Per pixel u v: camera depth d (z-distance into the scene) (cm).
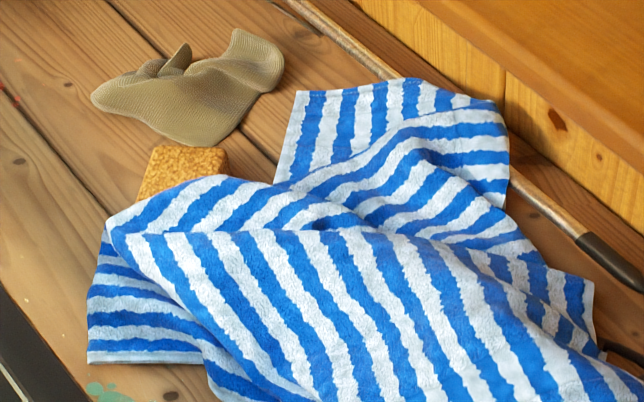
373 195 98.7
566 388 76.7
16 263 98.0
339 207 94.4
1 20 118.3
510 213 99.4
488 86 105.5
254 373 87.6
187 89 105.7
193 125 106.3
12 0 120.3
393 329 86.3
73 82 111.8
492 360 79.5
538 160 103.1
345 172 100.9
